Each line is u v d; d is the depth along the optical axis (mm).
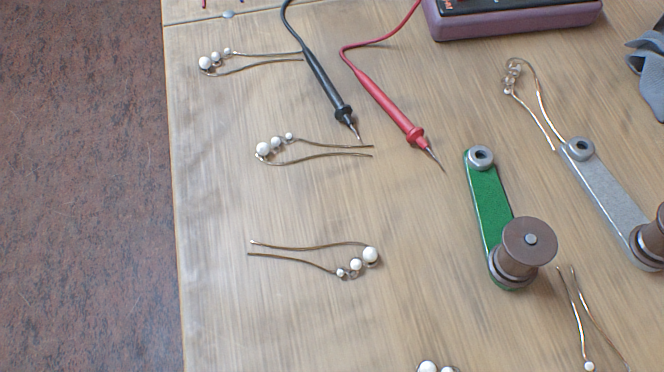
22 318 1276
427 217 408
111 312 1279
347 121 443
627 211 398
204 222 410
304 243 399
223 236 404
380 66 491
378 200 417
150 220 1409
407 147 443
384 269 387
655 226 354
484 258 389
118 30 1793
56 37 1783
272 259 393
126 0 1872
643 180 421
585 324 362
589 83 475
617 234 391
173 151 446
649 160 431
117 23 1811
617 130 447
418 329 363
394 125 455
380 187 423
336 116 449
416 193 419
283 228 406
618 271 382
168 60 502
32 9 1860
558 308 369
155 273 1330
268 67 494
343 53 501
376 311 371
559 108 461
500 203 404
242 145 448
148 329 1256
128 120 1588
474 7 481
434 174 428
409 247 395
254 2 541
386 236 401
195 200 421
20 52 1750
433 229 403
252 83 484
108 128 1574
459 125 454
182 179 431
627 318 364
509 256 333
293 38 513
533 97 468
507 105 464
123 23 1811
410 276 383
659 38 470
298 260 390
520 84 476
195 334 365
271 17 529
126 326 1261
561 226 401
